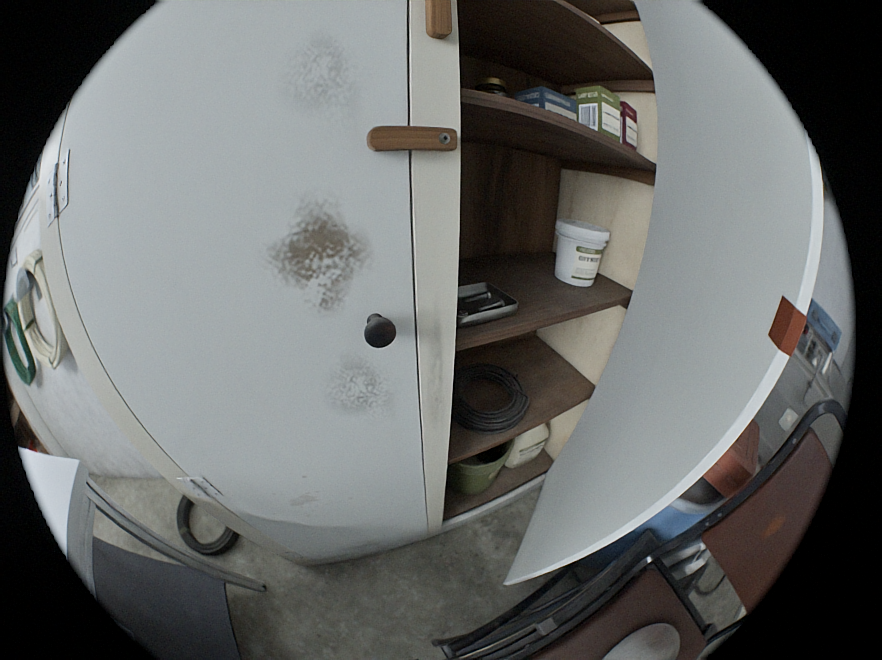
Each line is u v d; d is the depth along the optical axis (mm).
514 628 422
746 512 120
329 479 398
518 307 456
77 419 385
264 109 136
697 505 281
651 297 361
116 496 516
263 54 102
